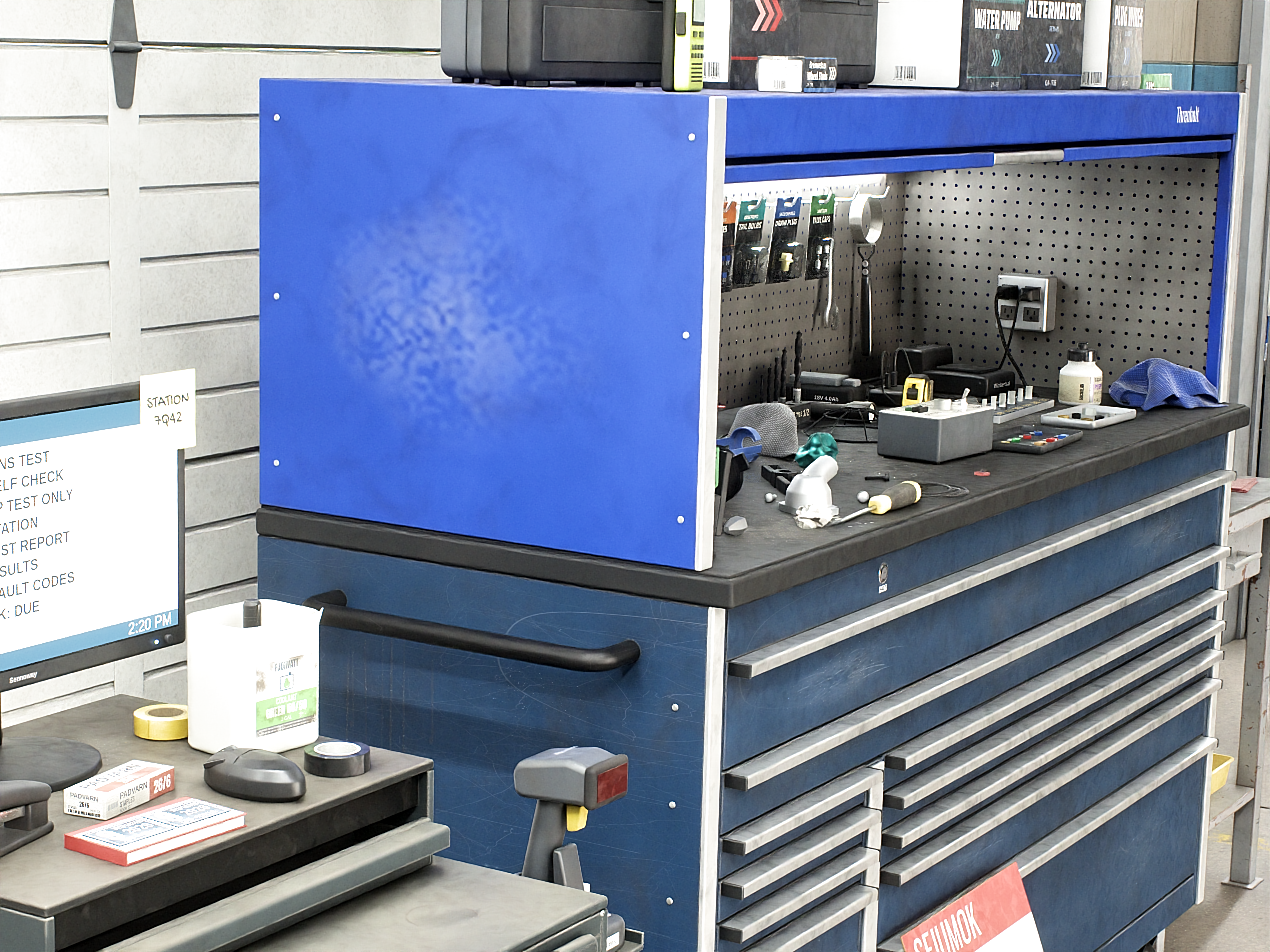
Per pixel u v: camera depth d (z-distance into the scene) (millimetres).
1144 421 4249
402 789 2344
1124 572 4122
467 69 3148
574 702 3048
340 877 2200
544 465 3025
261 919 2111
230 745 2256
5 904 1959
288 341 3214
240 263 3734
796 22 3290
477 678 3122
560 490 3017
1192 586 4429
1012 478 3637
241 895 2130
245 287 3750
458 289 3059
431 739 3175
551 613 3048
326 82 3125
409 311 3103
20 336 3367
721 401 4239
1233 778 6143
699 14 2931
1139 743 4281
